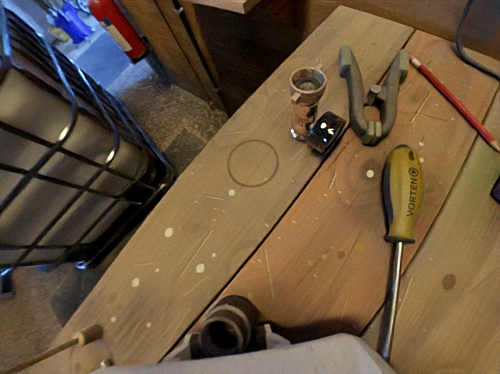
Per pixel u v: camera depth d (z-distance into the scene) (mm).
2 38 465
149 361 188
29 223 690
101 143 741
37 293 1279
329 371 94
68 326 219
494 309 140
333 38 266
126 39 968
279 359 109
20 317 1250
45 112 524
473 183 174
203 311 204
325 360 103
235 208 220
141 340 197
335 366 97
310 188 210
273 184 220
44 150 569
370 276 173
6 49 433
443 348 141
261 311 184
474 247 158
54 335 1148
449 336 143
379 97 202
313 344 119
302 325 172
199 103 1448
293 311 178
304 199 208
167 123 1461
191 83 1282
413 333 150
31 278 1332
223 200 226
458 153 185
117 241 1241
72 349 208
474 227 163
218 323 188
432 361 140
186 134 1383
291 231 201
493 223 160
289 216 206
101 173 770
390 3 273
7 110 437
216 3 286
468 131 189
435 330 147
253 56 639
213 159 244
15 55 525
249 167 231
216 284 200
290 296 183
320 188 207
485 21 212
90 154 712
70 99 614
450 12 231
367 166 203
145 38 1069
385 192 173
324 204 202
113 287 222
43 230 737
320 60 258
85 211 877
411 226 152
